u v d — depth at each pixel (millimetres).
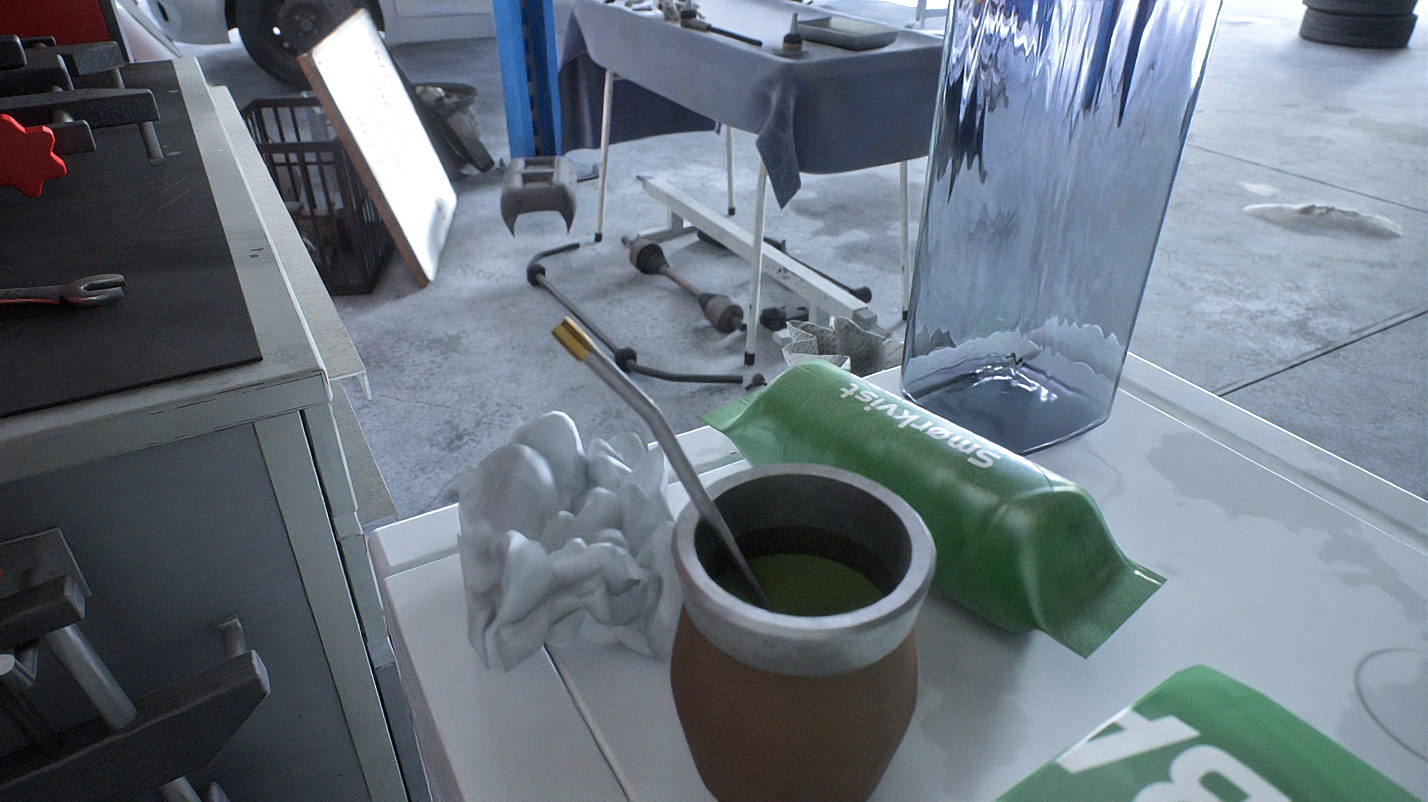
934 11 5478
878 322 2396
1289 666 366
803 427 416
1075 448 497
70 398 485
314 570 582
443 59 5260
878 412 404
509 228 2882
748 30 2156
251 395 506
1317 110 4327
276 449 532
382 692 696
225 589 559
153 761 507
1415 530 446
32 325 557
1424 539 441
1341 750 250
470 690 354
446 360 2212
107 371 509
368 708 657
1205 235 2938
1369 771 244
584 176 3394
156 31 2803
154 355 525
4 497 472
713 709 279
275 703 617
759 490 310
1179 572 413
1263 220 3058
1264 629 383
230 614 569
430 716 355
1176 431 512
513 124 3385
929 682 358
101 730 494
